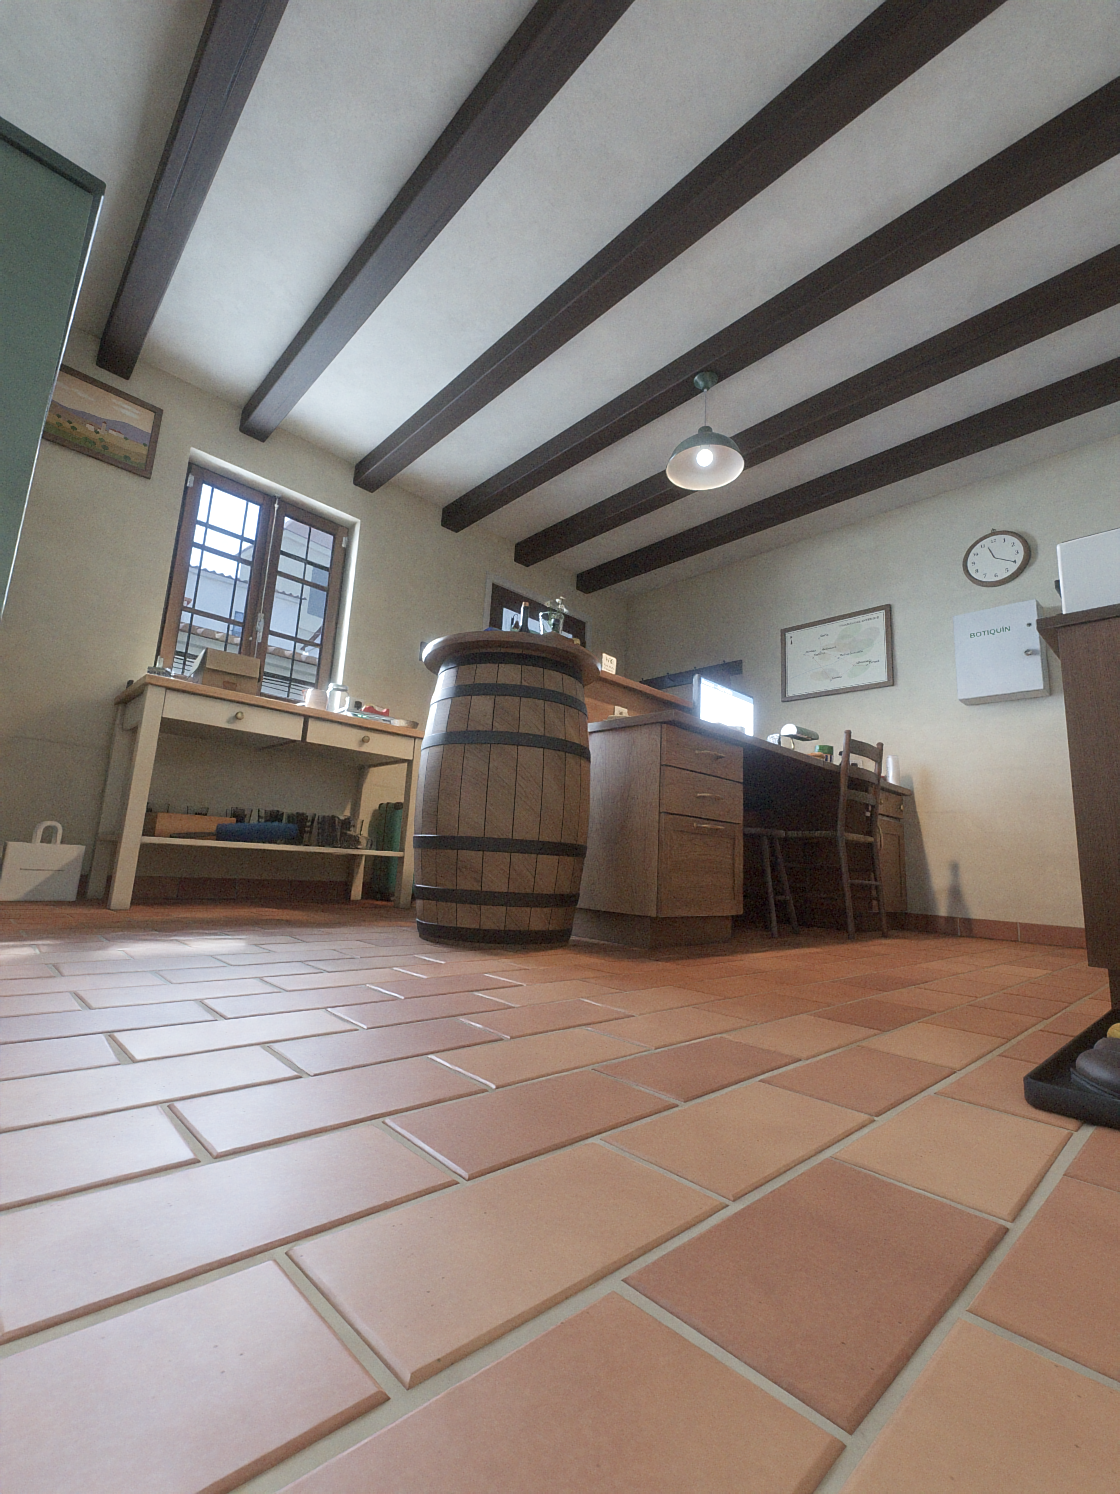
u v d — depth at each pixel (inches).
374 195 86.95
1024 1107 29.07
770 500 150.38
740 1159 22.15
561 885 74.92
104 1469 9.99
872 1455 11.03
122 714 108.92
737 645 178.61
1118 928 54.28
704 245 91.35
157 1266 14.83
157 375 120.58
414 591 155.53
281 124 79.05
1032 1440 11.50
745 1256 16.53
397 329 108.88
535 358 107.08
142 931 69.84
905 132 76.25
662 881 79.44
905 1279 15.93
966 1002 55.30
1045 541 129.79
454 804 73.42
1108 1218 19.51
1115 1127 26.94
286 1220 16.97
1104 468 124.63
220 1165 19.70
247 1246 15.77
